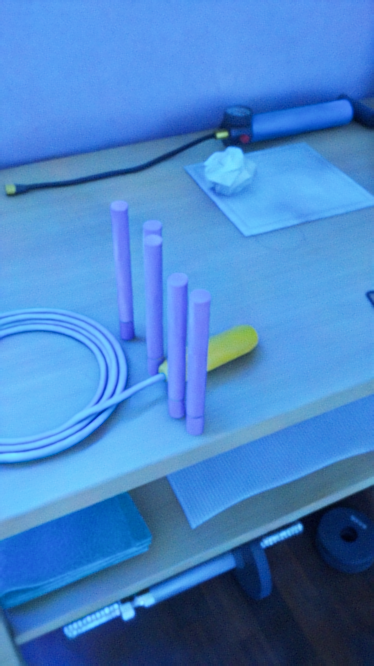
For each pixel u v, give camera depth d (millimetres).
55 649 812
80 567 563
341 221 639
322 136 788
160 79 749
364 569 897
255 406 451
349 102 818
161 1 691
